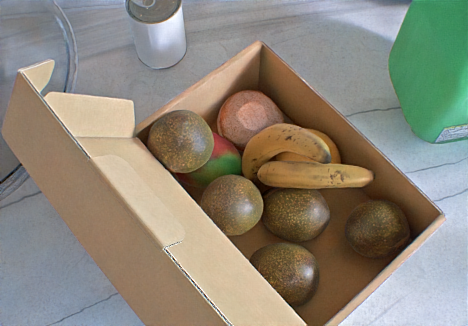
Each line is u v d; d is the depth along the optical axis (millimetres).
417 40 651
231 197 623
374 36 840
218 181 639
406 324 662
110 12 856
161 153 614
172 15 711
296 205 638
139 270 383
